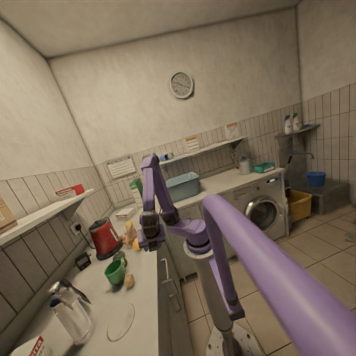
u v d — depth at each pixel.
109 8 1.035
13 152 0.695
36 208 0.715
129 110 1.483
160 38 1.406
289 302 0.060
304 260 1.199
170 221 0.588
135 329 0.403
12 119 0.748
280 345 0.793
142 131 1.548
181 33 1.432
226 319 0.601
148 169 0.440
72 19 1.031
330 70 1.482
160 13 1.189
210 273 0.534
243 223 0.114
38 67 1.119
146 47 1.400
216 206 0.159
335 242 1.268
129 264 0.671
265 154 1.891
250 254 0.089
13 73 0.854
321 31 1.454
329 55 1.454
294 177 2.048
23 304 0.538
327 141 1.703
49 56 1.262
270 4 1.453
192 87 1.509
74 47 1.252
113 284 0.546
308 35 1.561
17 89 0.845
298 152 1.974
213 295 0.563
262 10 1.498
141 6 1.089
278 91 1.748
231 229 0.116
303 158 2.011
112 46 1.347
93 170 1.465
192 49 1.479
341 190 1.599
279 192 1.365
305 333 0.052
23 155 0.742
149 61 1.428
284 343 0.796
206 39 1.485
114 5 1.026
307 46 1.600
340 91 1.459
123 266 0.585
